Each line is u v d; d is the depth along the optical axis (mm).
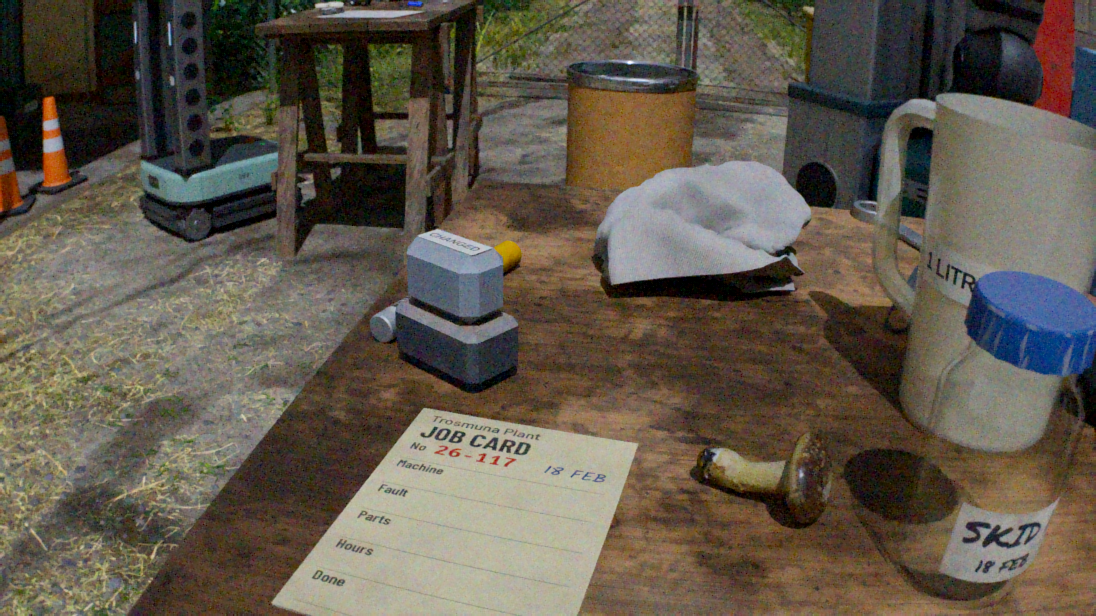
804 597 300
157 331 2407
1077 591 281
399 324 454
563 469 376
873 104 891
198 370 2202
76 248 3046
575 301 543
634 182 2645
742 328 512
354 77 3488
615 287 565
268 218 3346
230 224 3282
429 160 2949
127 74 5687
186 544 319
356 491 359
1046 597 282
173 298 2625
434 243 431
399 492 358
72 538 1528
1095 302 561
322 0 5715
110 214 3412
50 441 1841
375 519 340
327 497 354
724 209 553
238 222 3303
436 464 377
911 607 290
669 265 538
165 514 1632
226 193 3121
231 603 291
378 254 2992
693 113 2682
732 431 407
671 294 556
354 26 2576
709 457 360
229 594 295
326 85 6148
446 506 350
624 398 435
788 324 518
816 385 448
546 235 653
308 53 2915
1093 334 239
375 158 2975
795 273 548
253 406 2047
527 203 725
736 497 359
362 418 413
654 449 393
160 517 1627
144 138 3175
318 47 5878
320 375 450
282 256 2964
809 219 596
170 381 2141
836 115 925
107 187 3807
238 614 286
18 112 4440
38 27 5882
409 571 312
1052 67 1542
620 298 549
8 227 3285
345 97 3506
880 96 907
